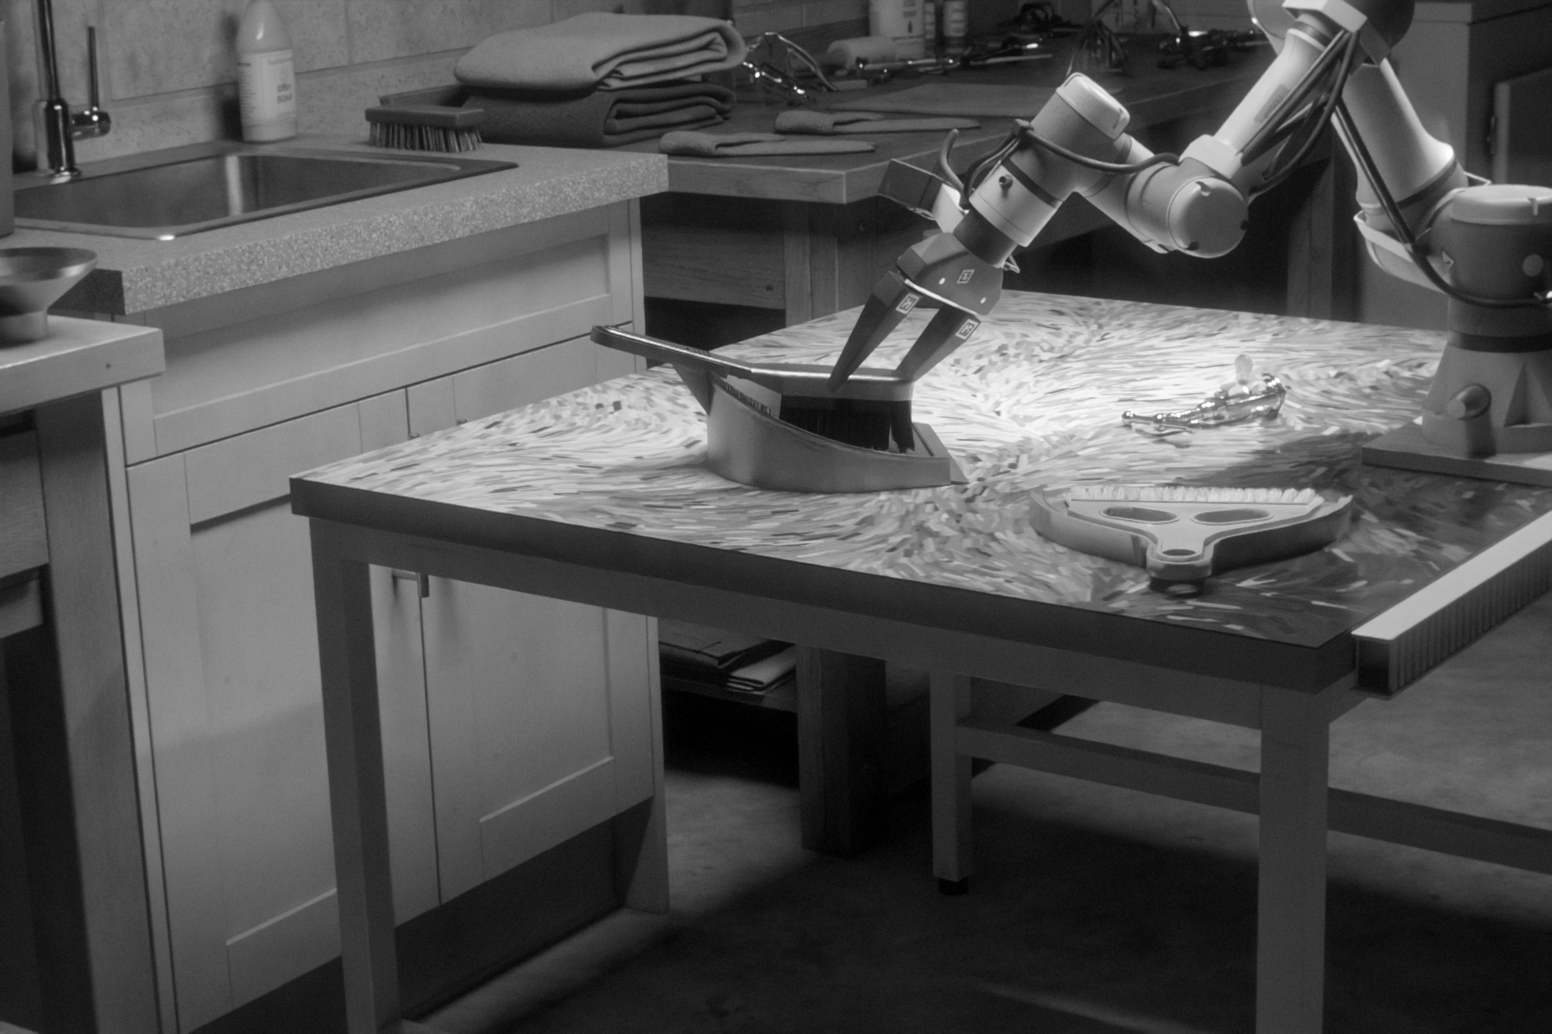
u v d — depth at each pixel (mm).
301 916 2805
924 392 2667
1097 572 2059
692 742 3918
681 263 3417
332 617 2441
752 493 2314
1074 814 3606
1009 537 2159
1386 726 3895
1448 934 3204
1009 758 3261
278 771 2763
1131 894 3346
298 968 2811
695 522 2230
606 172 3001
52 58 3020
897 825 3588
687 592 2196
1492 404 2298
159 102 3270
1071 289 5166
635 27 3616
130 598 2561
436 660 2929
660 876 3315
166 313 2556
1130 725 3932
